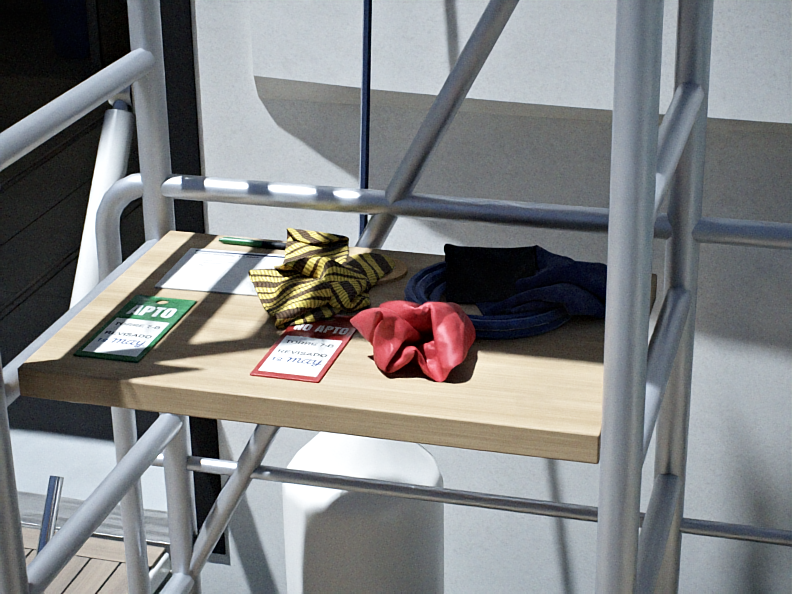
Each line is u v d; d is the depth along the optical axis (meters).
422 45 2.859
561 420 1.963
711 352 3.005
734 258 2.925
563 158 2.939
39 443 3.928
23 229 5.241
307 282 2.293
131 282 2.369
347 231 3.108
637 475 1.890
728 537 2.524
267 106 3.055
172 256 2.458
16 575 2.192
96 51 6.720
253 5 2.963
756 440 3.047
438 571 3.024
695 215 2.337
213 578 3.505
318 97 3.002
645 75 1.700
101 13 6.701
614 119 1.736
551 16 2.762
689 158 2.301
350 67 2.926
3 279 4.859
